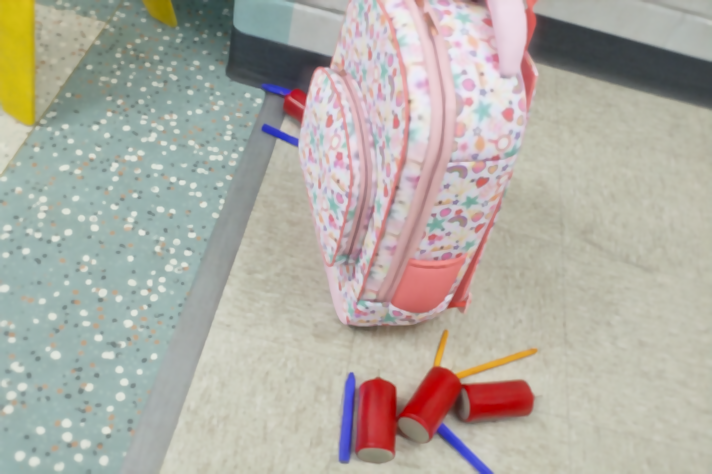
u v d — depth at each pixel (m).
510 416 0.886
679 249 1.167
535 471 0.875
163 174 1.067
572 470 0.885
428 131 0.680
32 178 1.017
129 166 1.064
